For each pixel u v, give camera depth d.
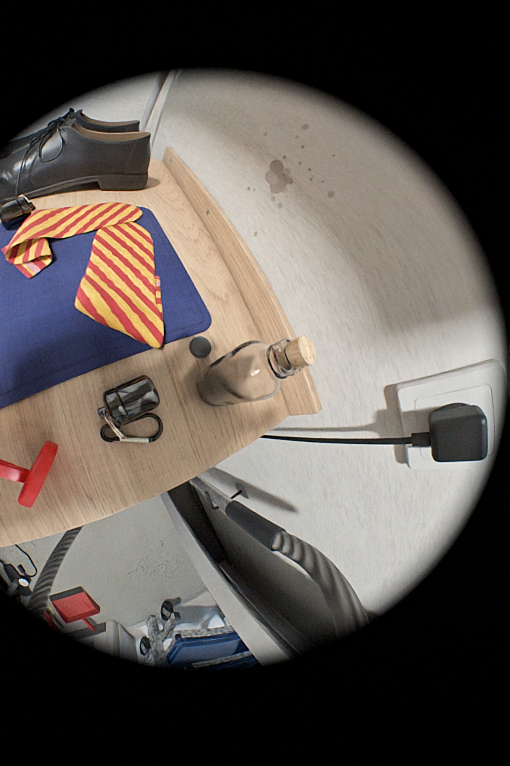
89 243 0.139
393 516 0.099
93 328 0.124
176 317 0.161
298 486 0.223
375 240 0.086
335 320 0.139
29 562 0.388
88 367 0.116
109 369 0.125
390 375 0.105
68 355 0.111
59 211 0.123
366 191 0.072
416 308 0.077
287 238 0.151
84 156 0.110
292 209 0.132
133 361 0.135
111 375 0.125
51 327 0.108
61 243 0.125
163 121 0.231
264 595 0.472
